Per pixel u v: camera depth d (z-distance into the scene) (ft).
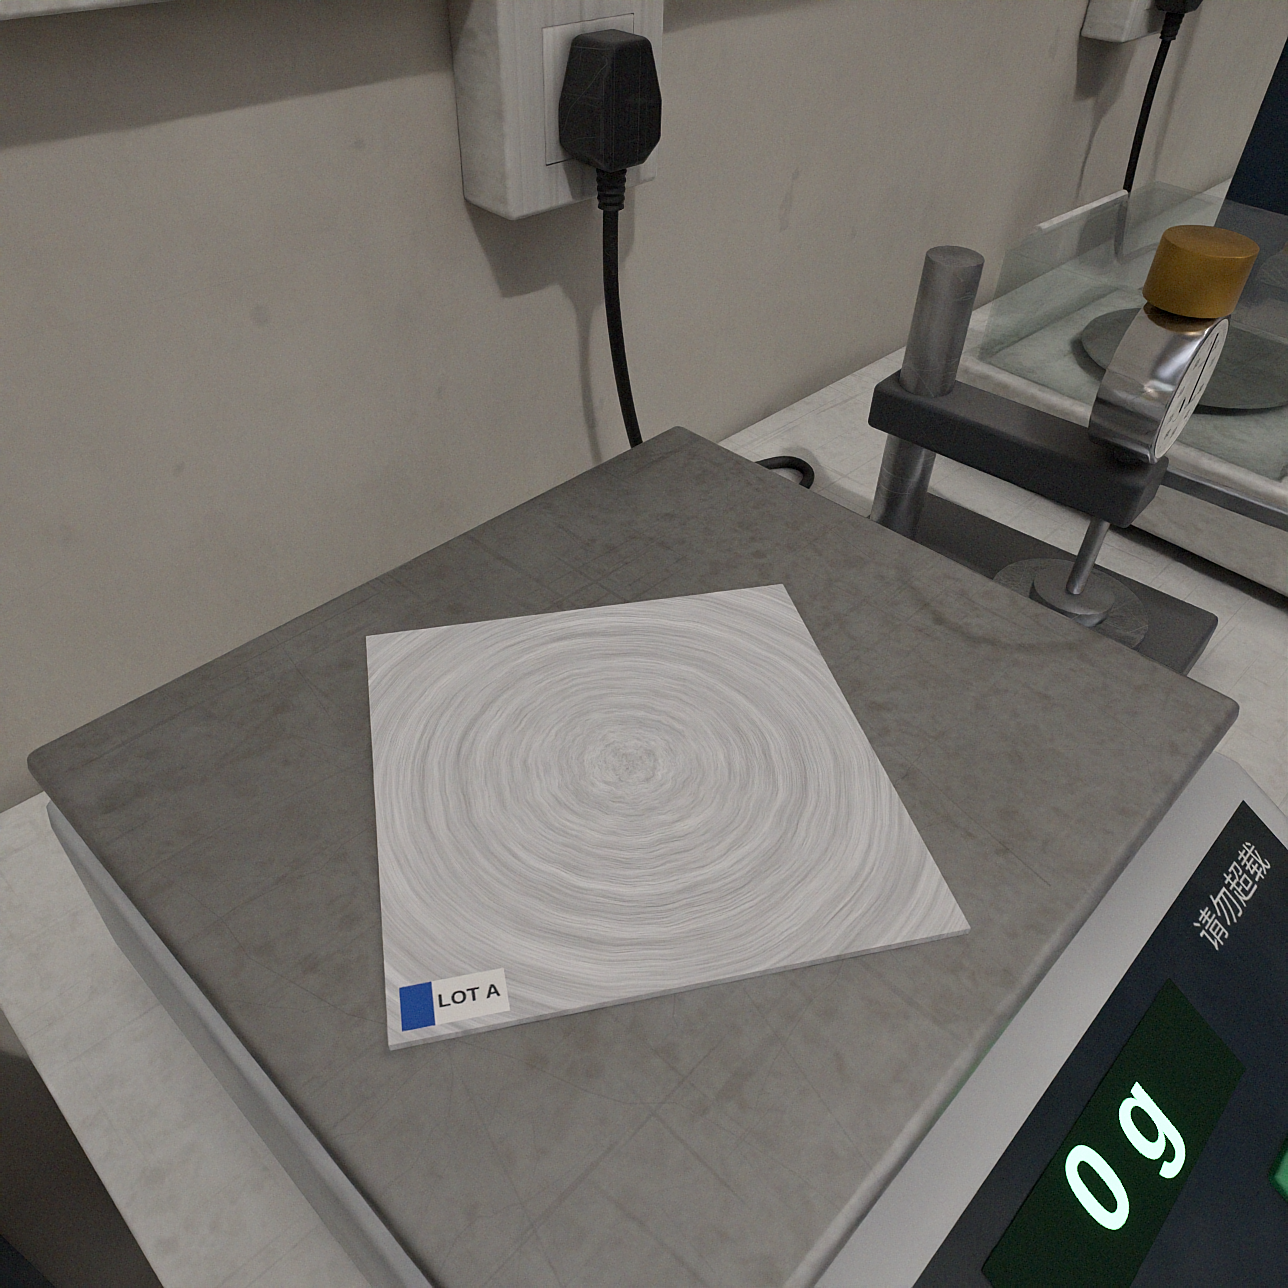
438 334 1.504
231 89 1.138
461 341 1.540
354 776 0.937
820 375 2.321
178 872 0.852
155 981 0.985
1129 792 0.950
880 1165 0.694
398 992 0.768
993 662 1.081
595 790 0.922
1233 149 3.533
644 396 1.912
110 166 1.089
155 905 0.829
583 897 0.836
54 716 1.360
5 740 1.326
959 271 1.367
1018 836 0.908
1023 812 0.929
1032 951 0.821
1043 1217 0.769
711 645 1.075
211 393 1.296
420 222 1.391
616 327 1.528
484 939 0.804
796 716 1.000
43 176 1.050
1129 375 1.228
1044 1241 0.761
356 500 1.545
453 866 0.855
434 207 1.395
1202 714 1.031
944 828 0.912
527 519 1.253
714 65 1.633
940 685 1.052
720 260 1.877
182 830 0.885
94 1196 1.904
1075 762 0.977
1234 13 2.980
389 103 1.277
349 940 0.809
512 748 0.957
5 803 1.371
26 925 1.209
